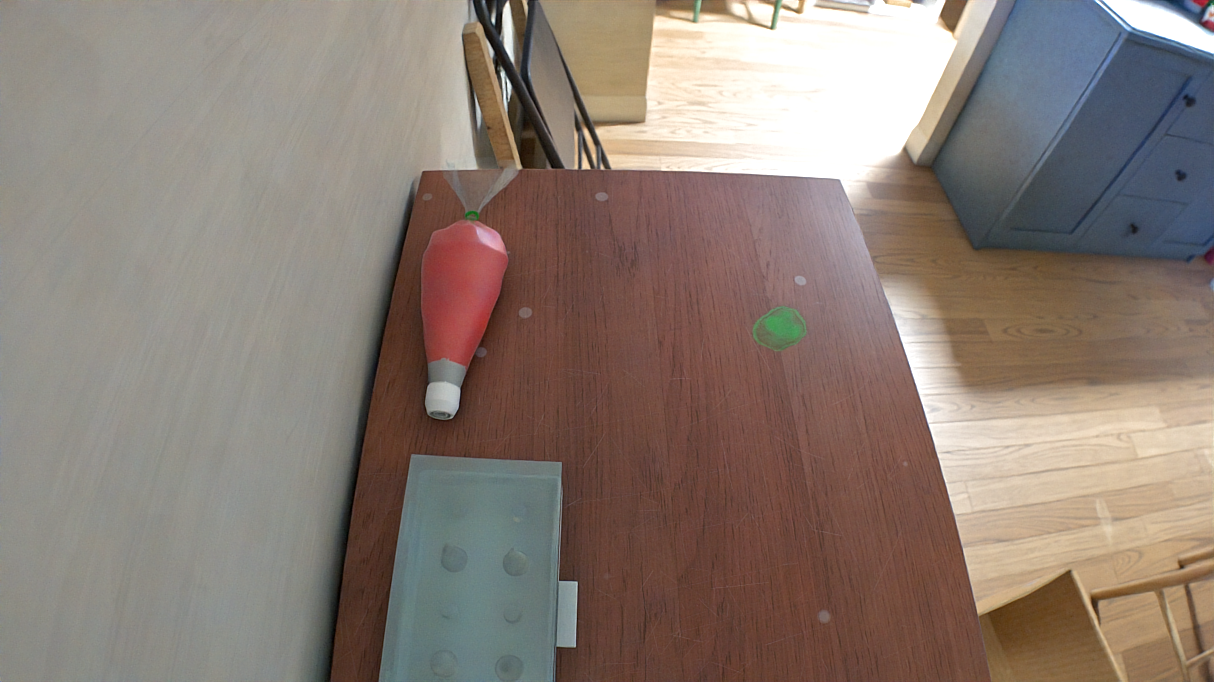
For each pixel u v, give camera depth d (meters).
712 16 2.568
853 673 0.355
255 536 0.294
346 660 0.356
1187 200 1.470
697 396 0.485
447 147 0.821
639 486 0.439
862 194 1.871
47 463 0.154
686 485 0.440
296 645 0.327
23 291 0.146
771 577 0.398
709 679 0.357
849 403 0.482
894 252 1.721
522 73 1.080
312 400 0.382
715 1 2.670
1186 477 1.260
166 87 0.215
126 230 0.197
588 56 1.833
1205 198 1.465
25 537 0.140
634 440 0.461
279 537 0.322
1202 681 0.933
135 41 0.190
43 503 0.150
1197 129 1.235
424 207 0.606
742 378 0.495
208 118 0.250
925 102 2.243
